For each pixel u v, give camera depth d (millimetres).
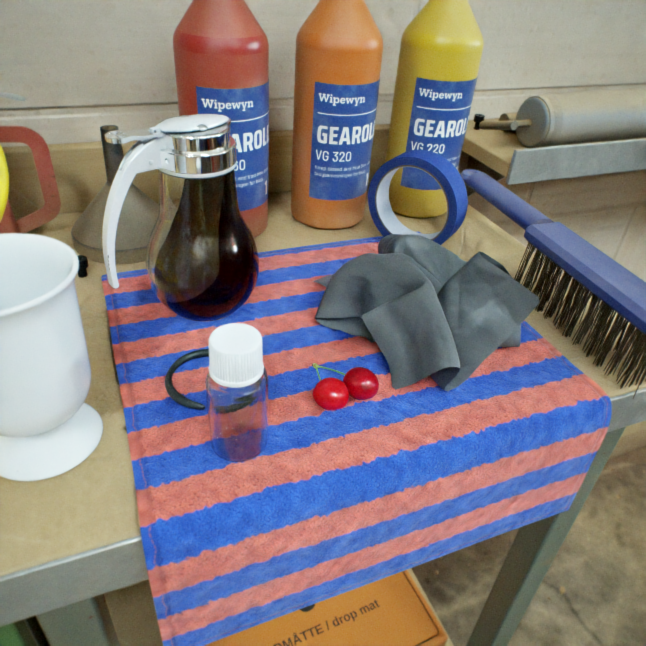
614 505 1445
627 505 1448
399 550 398
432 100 573
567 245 476
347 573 387
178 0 552
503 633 730
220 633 365
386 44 656
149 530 304
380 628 851
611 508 1437
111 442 357
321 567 369
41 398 299
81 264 496
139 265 531
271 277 521
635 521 1410
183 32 472
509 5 686
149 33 558
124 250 523
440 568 1271
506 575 680
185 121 385
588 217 962
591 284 440
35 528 306
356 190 594
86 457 345
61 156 571
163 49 571
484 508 414
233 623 365
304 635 836
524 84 759
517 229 913
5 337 268
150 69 577
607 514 1421
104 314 465
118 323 450
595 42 764
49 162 522
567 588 1254
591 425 412
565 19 727
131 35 553
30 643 359
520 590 662
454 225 534
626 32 774
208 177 388
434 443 368
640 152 687
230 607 353
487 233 634
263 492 328
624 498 1465
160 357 420
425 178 621
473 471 381
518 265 579
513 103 770
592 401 411
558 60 758
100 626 381
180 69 488
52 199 542
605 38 767
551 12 713
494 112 767
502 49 717
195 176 385
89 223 528
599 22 749
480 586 1244
